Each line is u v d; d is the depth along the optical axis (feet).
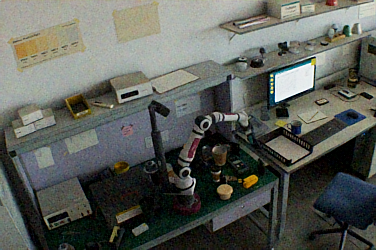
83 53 7.137
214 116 6.602
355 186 8.396
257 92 9.855
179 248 9.407
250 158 8.393
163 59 8.070
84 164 8.007
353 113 9.295
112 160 8.322
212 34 8.398
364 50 10.888
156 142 6.315
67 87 7.271
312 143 8.534
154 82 7.837
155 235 6.710
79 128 6.830
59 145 7.519
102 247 6.561
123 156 8.422
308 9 8.621
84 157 7.934
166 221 6.998
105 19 7.056
